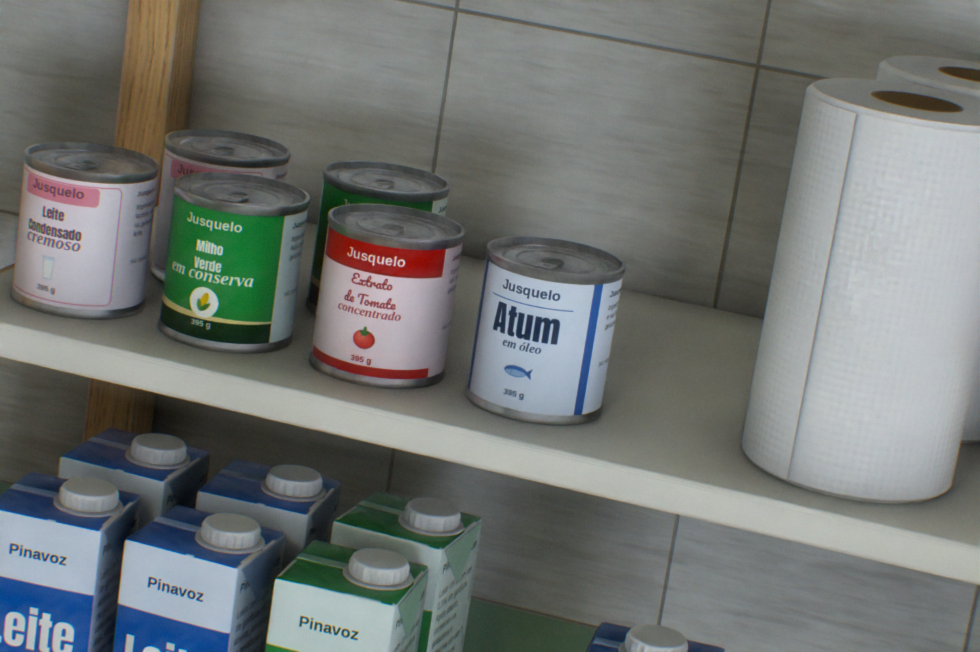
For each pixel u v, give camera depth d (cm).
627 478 122.2
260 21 159.8
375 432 125.5
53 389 170.3
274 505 144.7
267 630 141.1
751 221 153.7
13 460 172.5
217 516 138.6
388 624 133.0
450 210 159.1
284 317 132.4
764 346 124.5
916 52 148.4
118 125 159.7
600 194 156.0
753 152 152.7
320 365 130.0
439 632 144.6
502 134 157.0
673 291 156.2
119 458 148.6
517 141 156.8
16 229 168.3
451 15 156.1
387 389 128.7
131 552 136.4
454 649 148.2
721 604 160.1
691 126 153.4
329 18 158.4
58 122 165.5
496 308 126.3
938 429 122.1
